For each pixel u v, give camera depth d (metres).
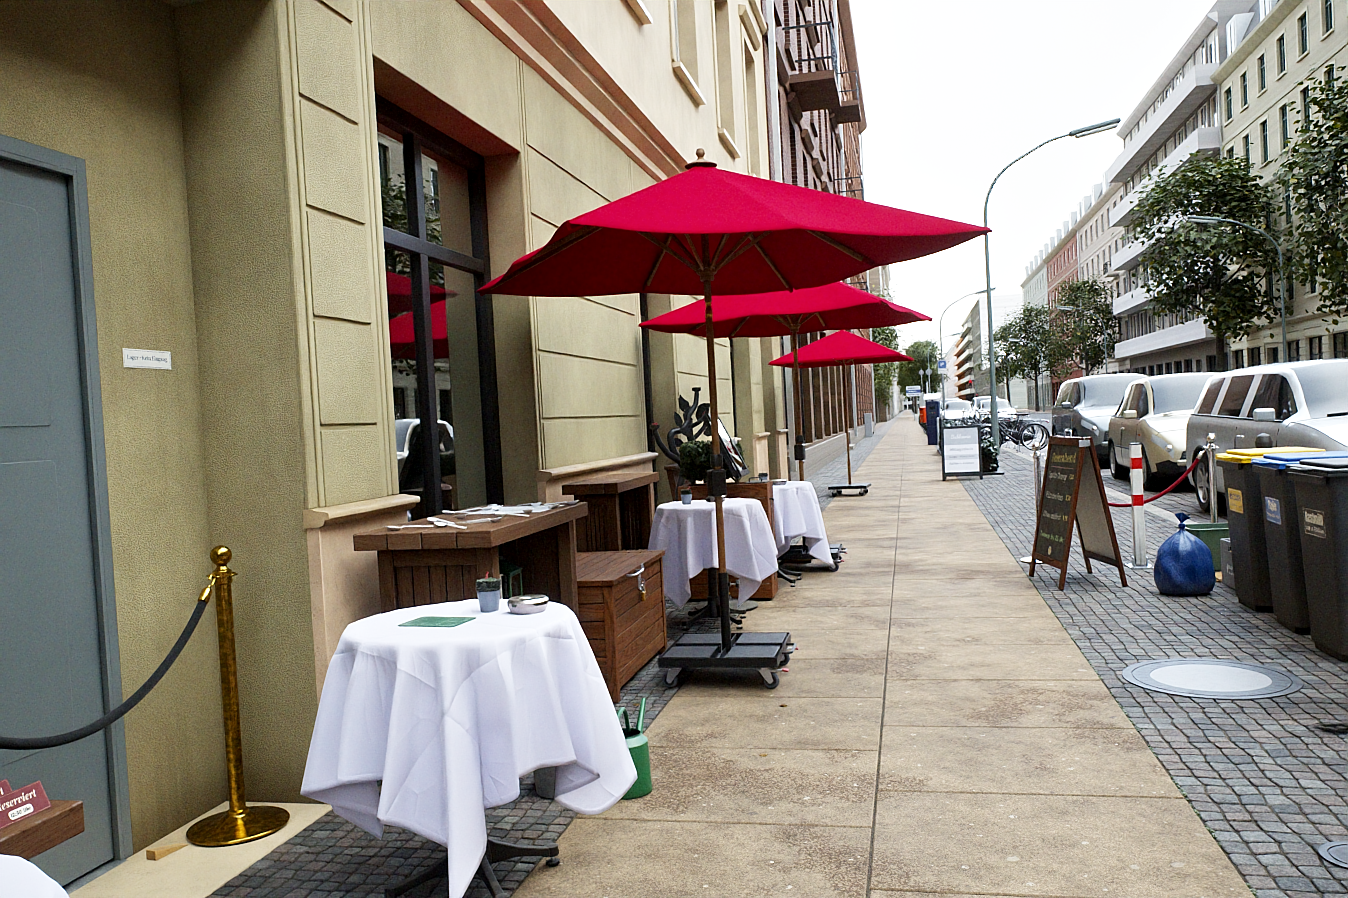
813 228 4.188
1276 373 9.372
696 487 7.169
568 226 3.856
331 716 2.735
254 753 3.675
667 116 9.709
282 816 3.464
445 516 4.239
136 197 3.405
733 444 7.009
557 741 2.657
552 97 6.349
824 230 4.205
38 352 3.019
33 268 3.016
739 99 14.329
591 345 6.901
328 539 3.638
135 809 3.275
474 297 5.876
